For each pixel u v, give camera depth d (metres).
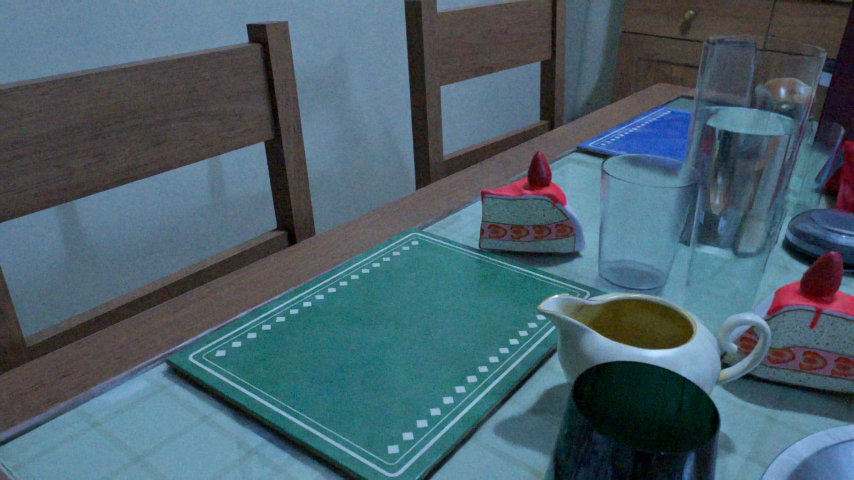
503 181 0.867
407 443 0.438
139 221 1.507
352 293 0.603
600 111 1.172
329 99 1.850
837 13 1.971
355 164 2.008
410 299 0.596
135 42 1.382
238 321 0.559
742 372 0.458
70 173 0.649
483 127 2.494
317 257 0.672
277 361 0.512
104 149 0.671
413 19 1.029
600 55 2.889
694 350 0.428
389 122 2.073
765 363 0.509
